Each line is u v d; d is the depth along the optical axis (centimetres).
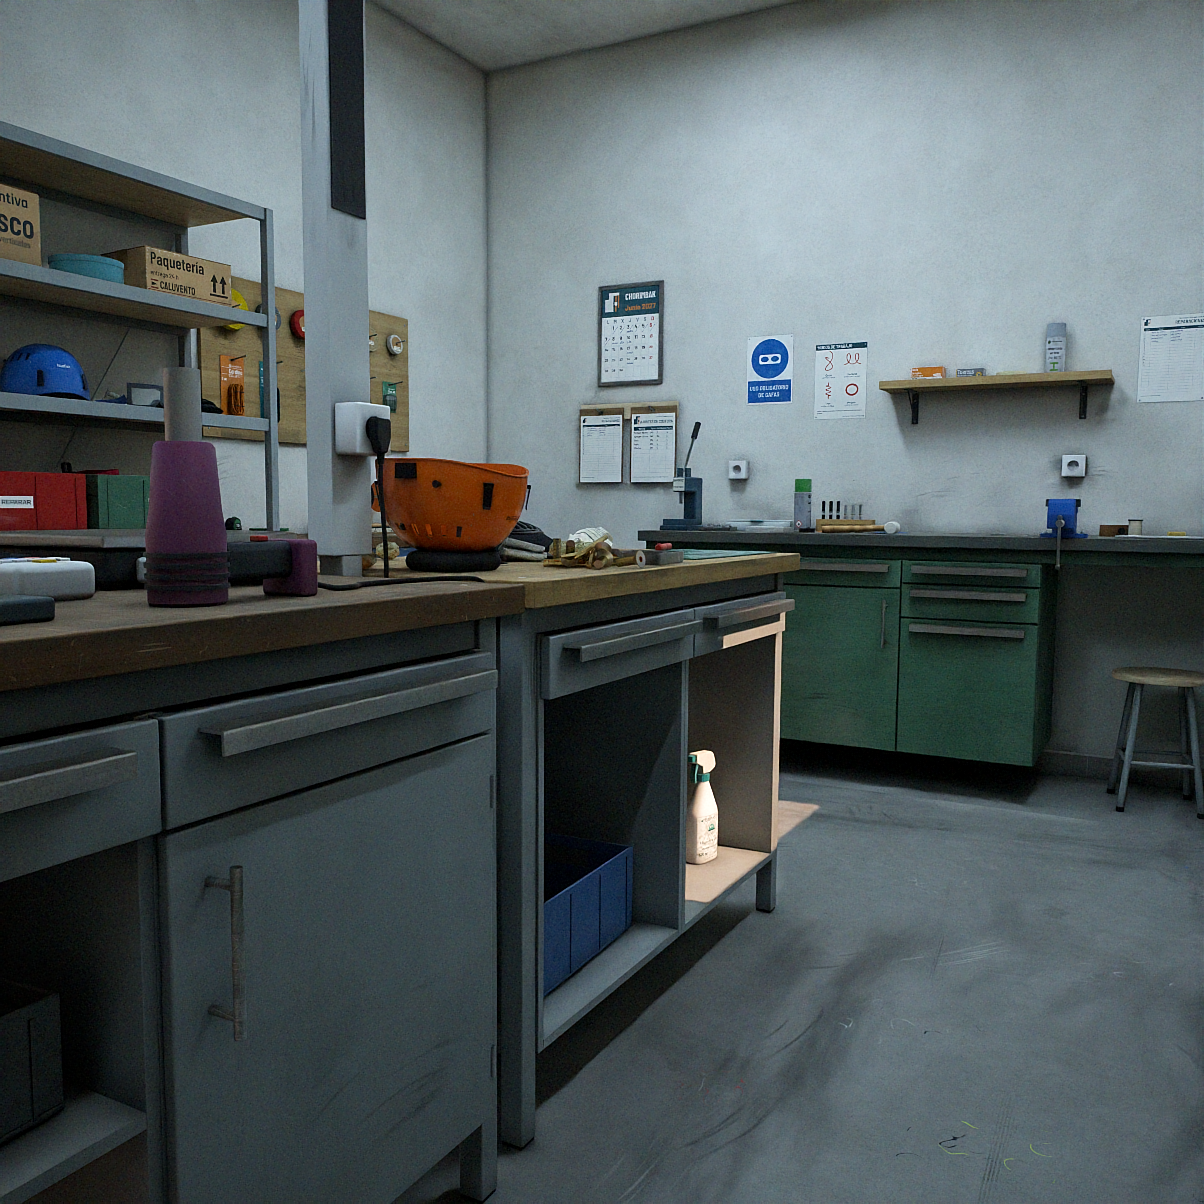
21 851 85.4
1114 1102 178.8
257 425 331.0
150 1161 100.1
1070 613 395.3
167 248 349.2
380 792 123.9
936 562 362.7
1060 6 381.4
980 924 255.4
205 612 104.8
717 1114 174.4
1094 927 254.0
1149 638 383.4
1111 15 374.0
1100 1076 187.0
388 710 119.0
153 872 98.8
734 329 449.2
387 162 440.8
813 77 425.2
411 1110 132.1
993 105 394.4
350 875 120.1
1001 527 404.5
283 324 392.8
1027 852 309.5
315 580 124.5
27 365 278.9
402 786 127.4
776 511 446.6
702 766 250.0
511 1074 163.6
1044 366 393.0
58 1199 107.2
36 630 88.9
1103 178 379.1
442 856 135.1
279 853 110.3
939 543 360.6
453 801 136.6
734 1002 214.1
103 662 89.7
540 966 165.1
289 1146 113.7
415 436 465.6
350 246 160.2
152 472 109.5
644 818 213.0
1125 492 383.5
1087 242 383.1
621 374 475.3
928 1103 178.1
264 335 333.1
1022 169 391.4
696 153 451.2
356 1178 123.6
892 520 423.9
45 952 105.1
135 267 308.8
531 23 446.4
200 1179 103.3
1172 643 380.1
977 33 395.2
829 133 423.9
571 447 491.2
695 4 428.5
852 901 269.8
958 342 406.8
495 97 496.1
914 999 216.0
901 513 422.0
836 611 380.7
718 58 443.4
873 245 419.1
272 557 120.7
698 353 457.8
